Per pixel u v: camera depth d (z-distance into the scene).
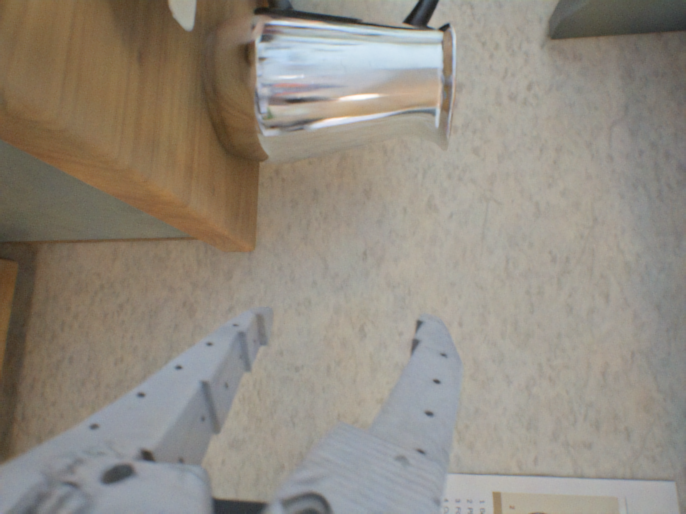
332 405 0.329
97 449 0.066
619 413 0.304
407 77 0.235
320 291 0.349
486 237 0.342
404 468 0.052
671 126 0.342
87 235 0.326
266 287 0.355
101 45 0.154
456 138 0.362
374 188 0.361
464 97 0.369
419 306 0.337
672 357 0.308
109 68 0.158
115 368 0.356
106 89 0.156
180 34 0.214
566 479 0.297
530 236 0.338
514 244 0.338
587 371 0.313
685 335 0.310
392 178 0.361
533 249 0.335
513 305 0.328
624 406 0.305
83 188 0.220
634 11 0.333
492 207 0.346
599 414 0.306
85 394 0.354
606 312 0.319
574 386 0.311
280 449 0.327
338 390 0.331
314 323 0.344
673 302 0.315
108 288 0.371
